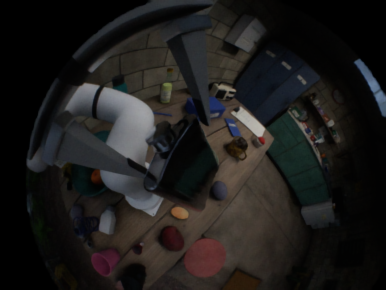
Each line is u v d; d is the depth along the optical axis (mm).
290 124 1269
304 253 1816
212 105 515
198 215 399
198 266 563
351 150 846
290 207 1884
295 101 1241
